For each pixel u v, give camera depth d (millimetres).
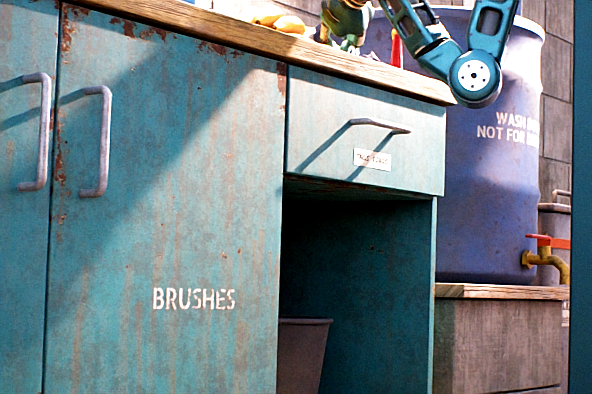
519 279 2640
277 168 1883
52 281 1501
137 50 1633
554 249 3047
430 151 2271
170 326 1676
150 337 1643
